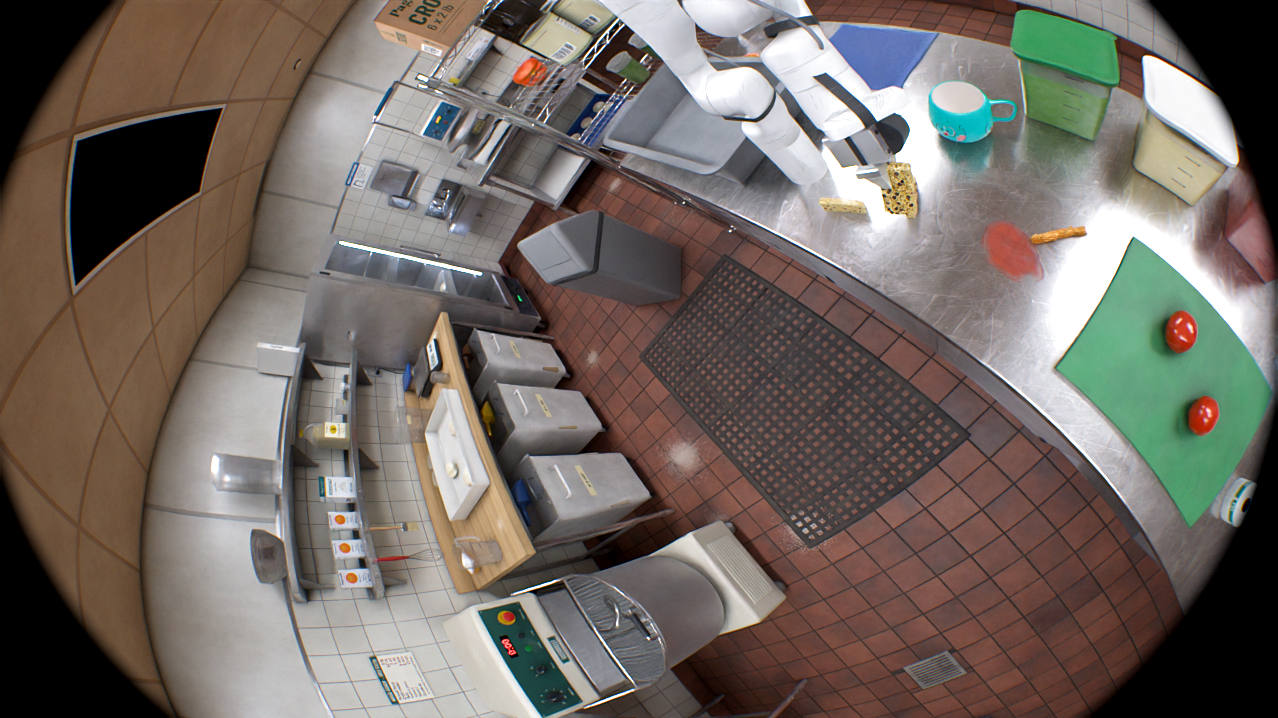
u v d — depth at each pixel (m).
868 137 0.269
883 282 0.539
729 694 1.140
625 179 2.652
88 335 0.352
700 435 1.787
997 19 0.683
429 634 1.039
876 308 1.099
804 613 1.133
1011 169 0.368
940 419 1.038
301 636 0.666
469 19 0.664
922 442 1.062
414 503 1.686
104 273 0.411
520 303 2.849
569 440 2.065
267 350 1.627
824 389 1.394
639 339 2.219
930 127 0.474
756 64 0.647
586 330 2.607
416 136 2.437
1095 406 0.249
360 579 1.022
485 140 2.218
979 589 0.683
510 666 0.715
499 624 0.858
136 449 0.623
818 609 1.100
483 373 2.127
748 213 0.761
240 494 1.045
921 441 1.066
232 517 0.917
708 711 1.055
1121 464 0.187
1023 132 0.336
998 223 0.395
